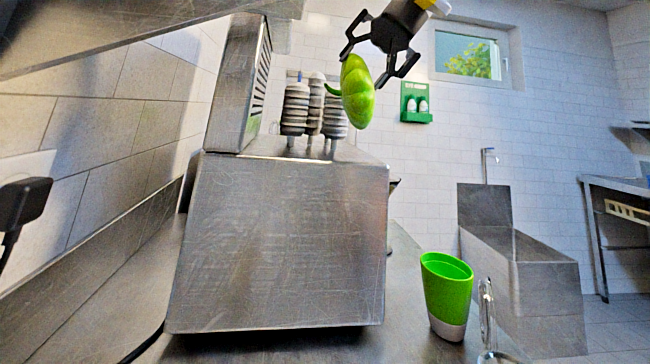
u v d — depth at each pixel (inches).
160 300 16.02
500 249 78.01
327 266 15.19
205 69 32.19
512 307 57.80
